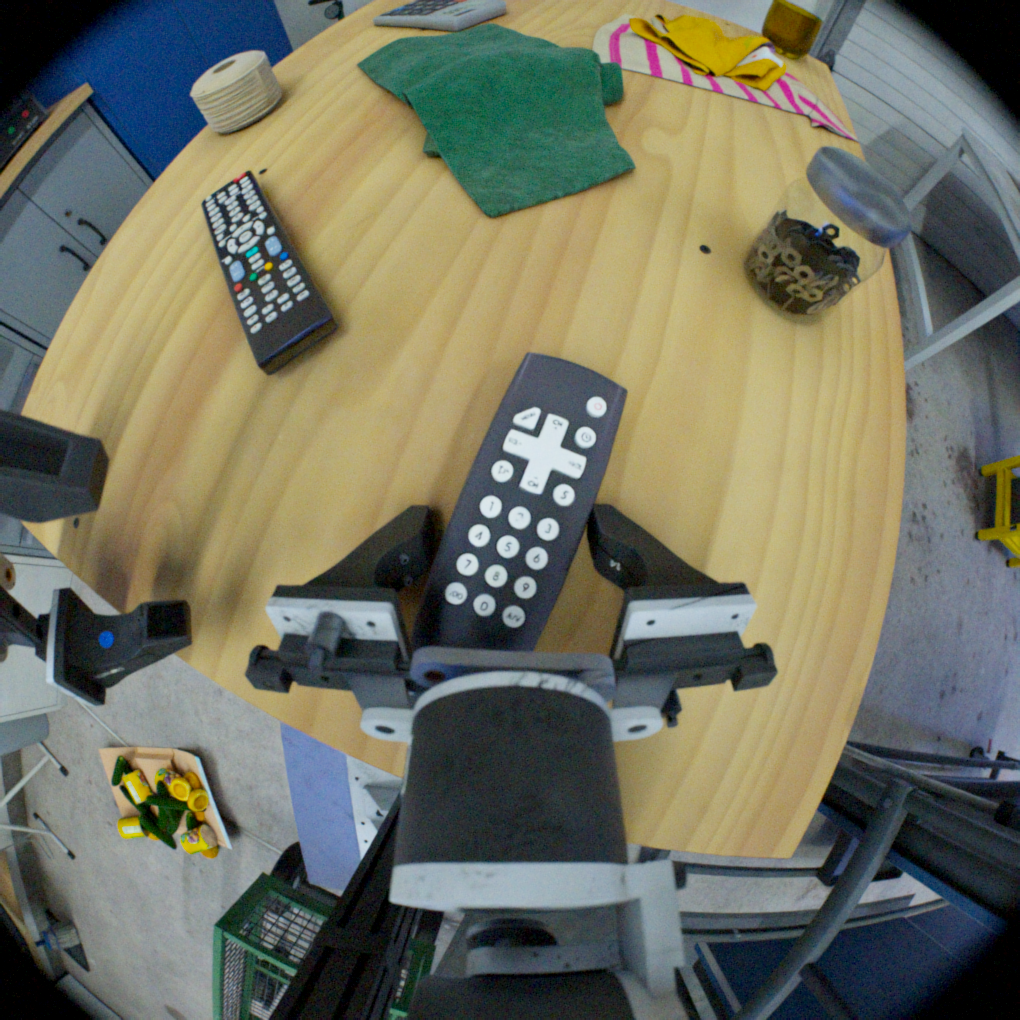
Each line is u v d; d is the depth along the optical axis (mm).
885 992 258
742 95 256
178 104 654
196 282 231
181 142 765
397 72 241
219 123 240
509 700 94
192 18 444
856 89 762
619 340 217
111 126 512
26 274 526
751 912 885
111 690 1016
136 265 239
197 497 209
